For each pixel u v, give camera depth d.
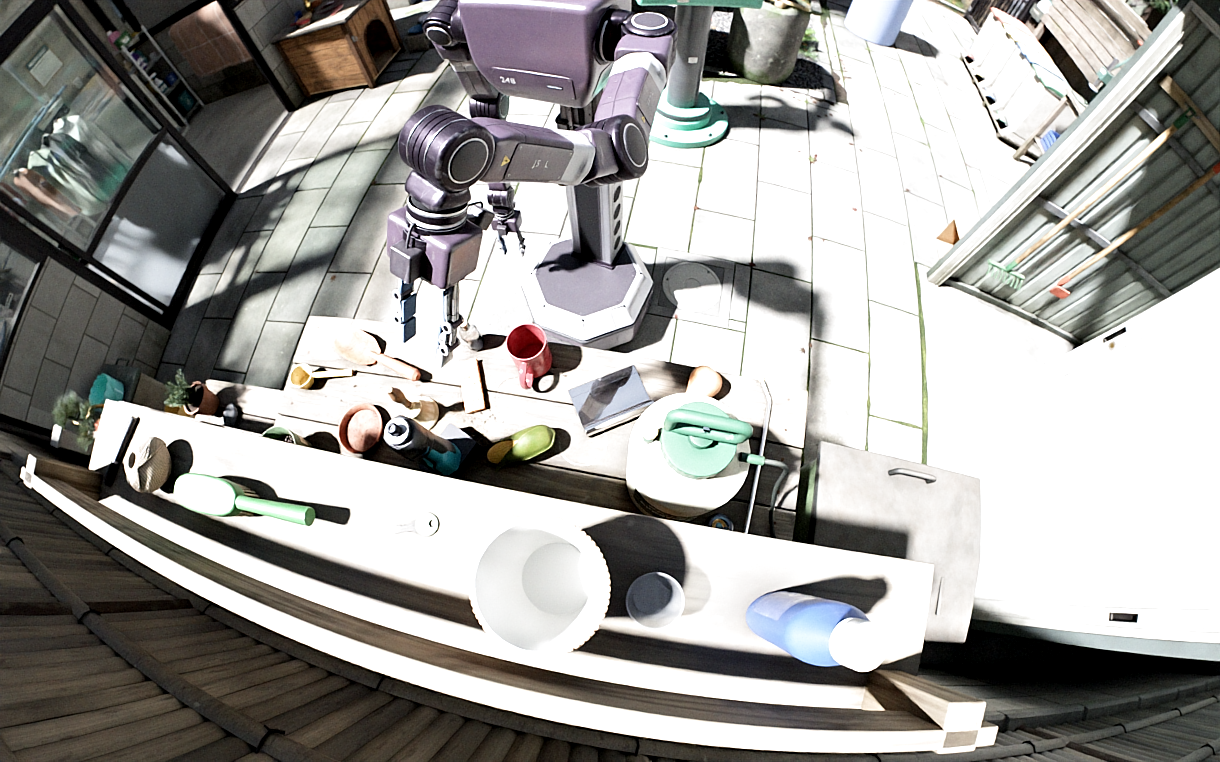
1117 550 0.797
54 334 1.083
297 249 1.991
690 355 1.882
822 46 2.372
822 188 2.071
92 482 0.418
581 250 1.624
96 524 0.293
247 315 1.919
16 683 0.180
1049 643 1.664
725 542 0.439
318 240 1.995
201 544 0.428
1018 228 1.435
